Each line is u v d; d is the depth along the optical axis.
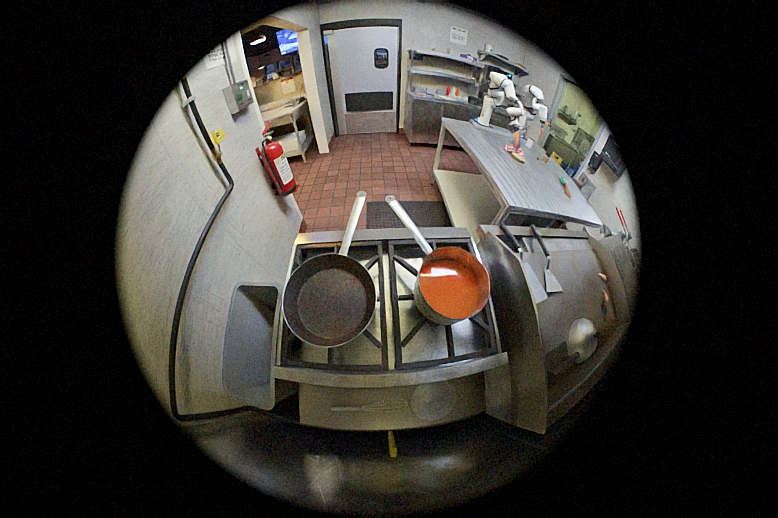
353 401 0.536
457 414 0.482
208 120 0.396
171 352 0.249
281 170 0.961
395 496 0.149
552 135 1.893
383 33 1.265
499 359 0.330
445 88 2.078
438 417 0.481
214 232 0.591
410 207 1.872
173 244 0.359
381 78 2.022
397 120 2.712
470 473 0.183
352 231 0.498
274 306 0.887
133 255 0.175
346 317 0.429
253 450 0.248
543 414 0.180
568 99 1.253
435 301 0.413
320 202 1.961
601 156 0.649
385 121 2.766
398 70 1.859
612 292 0.363
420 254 0.607
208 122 0.401
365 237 0.574
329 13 0.816
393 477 0.236
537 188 0.814
